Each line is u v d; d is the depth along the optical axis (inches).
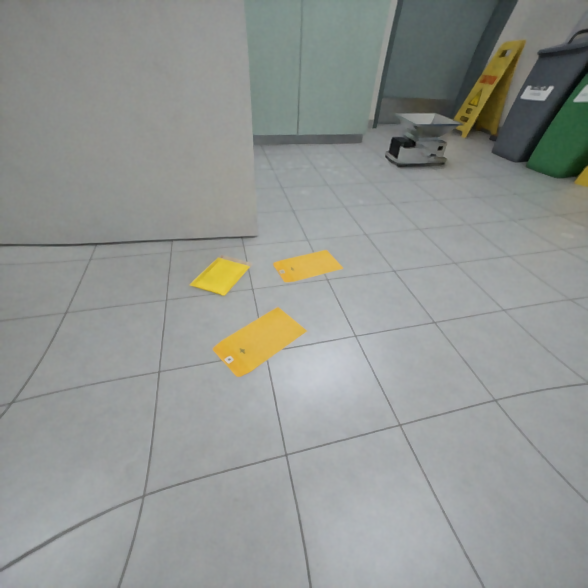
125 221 49.34
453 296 46.79
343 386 33.90
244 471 26.99
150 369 34.02
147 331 38.00
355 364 36.20
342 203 68.95
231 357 35.83
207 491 25.72
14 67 37.59
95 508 25.04
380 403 32.68
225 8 36.16
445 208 70.15
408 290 47.19
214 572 22.60
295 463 27.73
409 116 90.24
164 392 32.08
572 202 75.82
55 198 45.41
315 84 88.49
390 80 117.48
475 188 80.49
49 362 34.10
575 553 25.95
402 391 33.93
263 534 23.91
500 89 114.68
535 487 28.13
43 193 44.83
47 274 44.76
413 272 50.81
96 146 42.03
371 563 23.30
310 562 23.04
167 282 45.07
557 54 88.52
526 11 114.01
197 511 24.74
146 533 23.92
